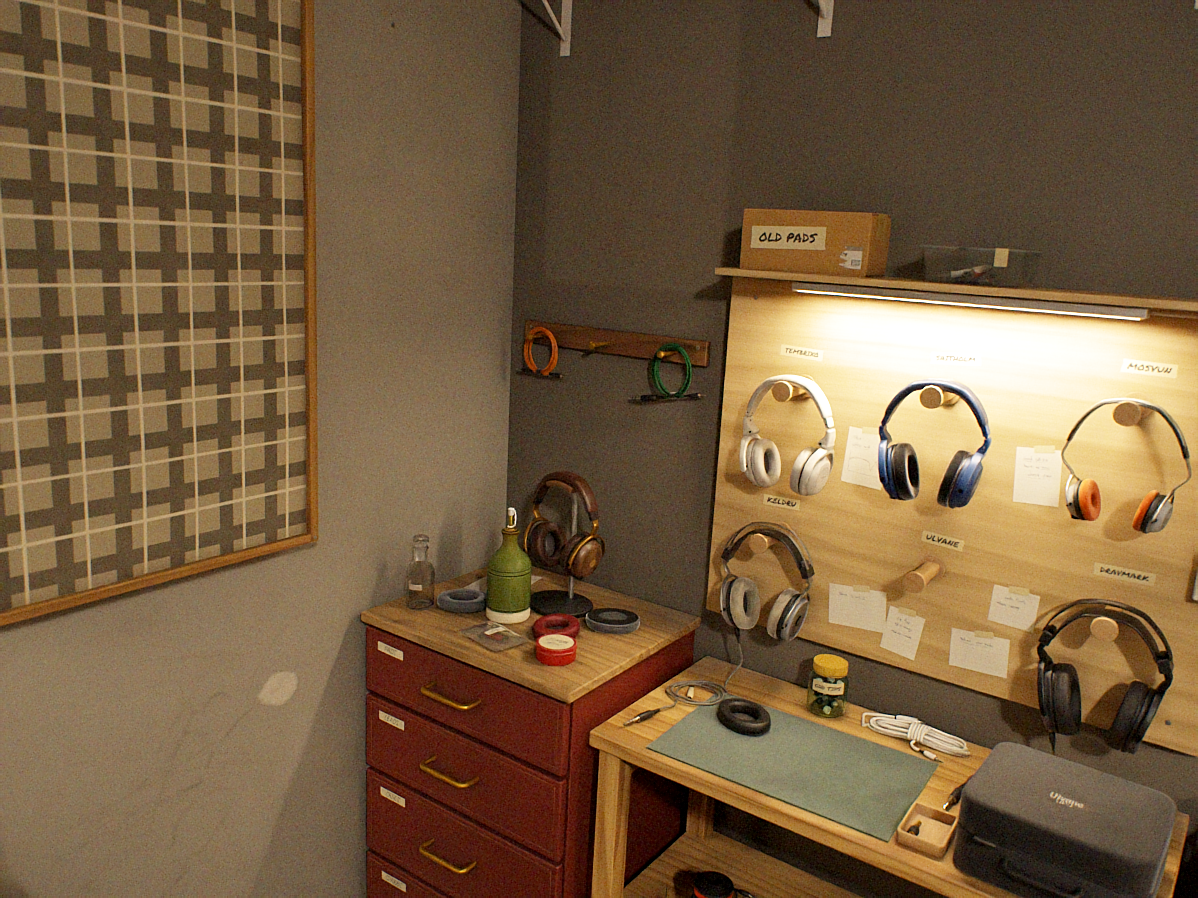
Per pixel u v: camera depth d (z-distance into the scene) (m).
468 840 1.808
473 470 2.108
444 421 2.008
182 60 1.363
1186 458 1.319
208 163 1.420
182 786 1.642
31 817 1.437
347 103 1.678
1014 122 1.479
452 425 2.030
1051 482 1.495
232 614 1.665
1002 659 1.580
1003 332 1.504
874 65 1.589
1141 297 1.318
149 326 1.389
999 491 1.543
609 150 1.913
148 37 1.321
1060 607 1.516
